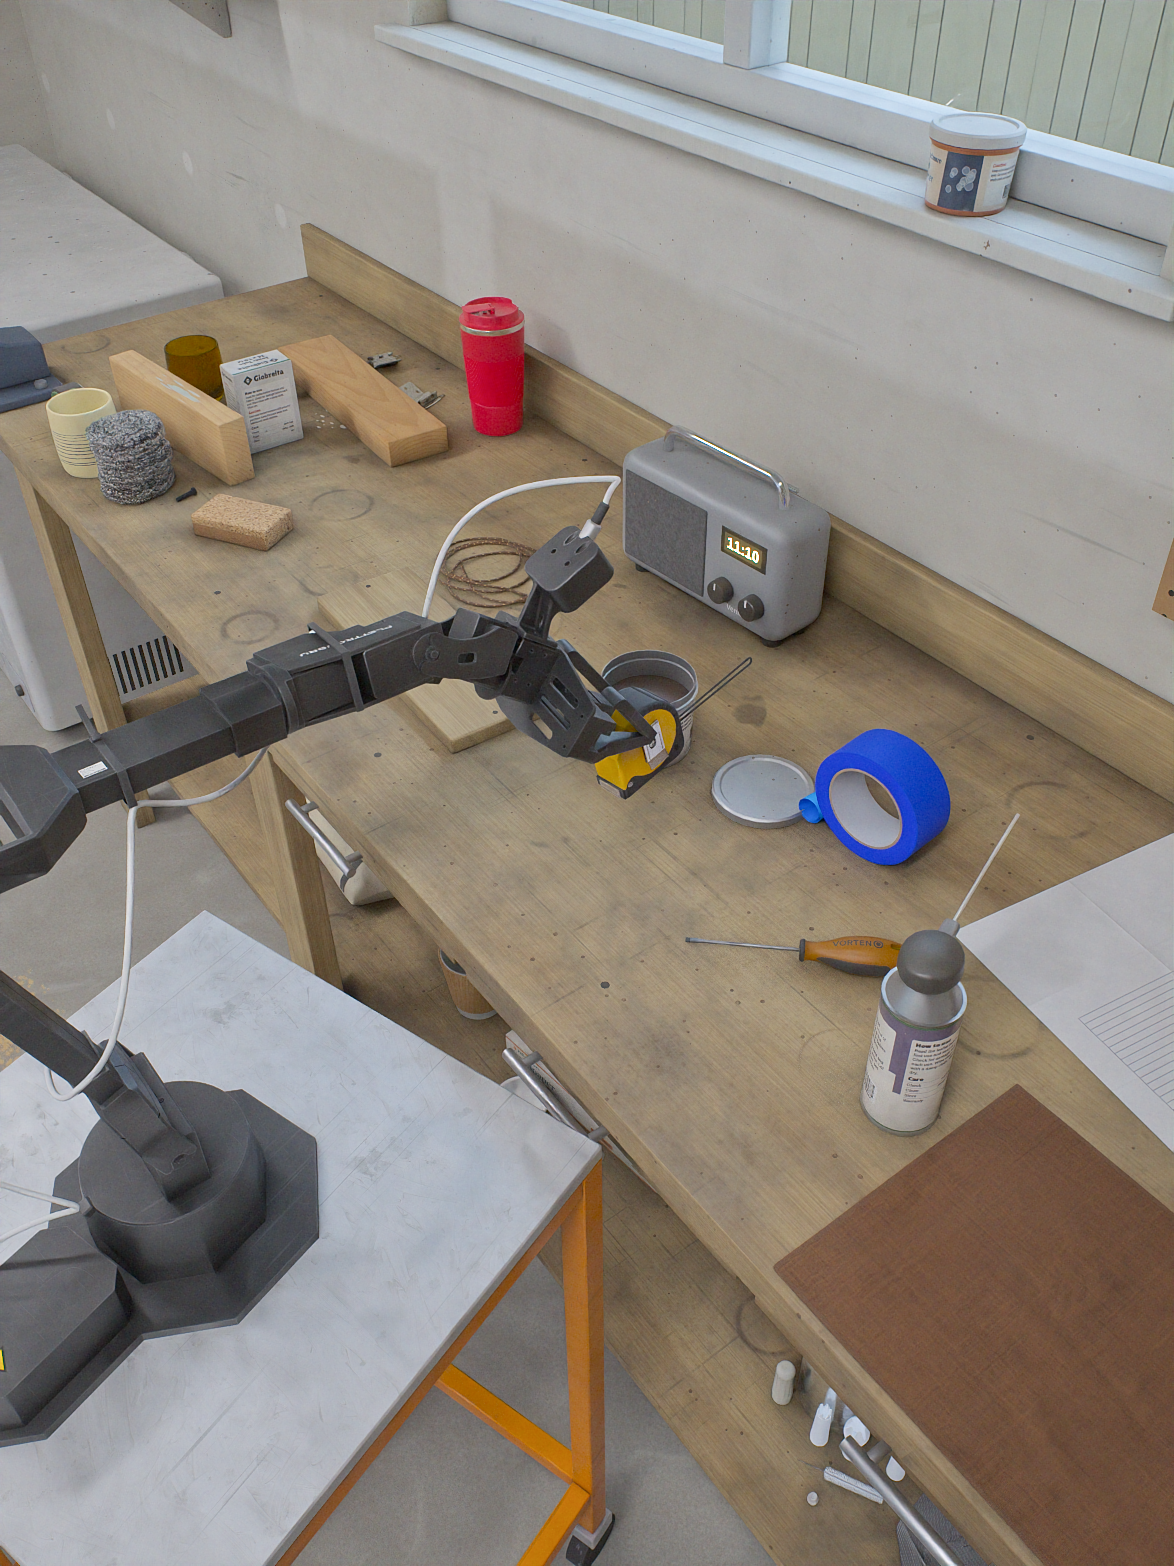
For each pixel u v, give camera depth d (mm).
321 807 1347
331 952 1881
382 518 1722
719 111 1501
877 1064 980
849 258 1372
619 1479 1682
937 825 1184
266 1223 1030
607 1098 1037
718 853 1242
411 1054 1161
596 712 916
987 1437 838
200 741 801
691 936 1164
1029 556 1336
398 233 2102
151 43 2585
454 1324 975
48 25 3008
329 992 1216
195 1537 869
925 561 1455
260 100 2306
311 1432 918
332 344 2052
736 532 1428
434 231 2012
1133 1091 1034
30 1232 1037
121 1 2622
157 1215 955
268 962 1244
